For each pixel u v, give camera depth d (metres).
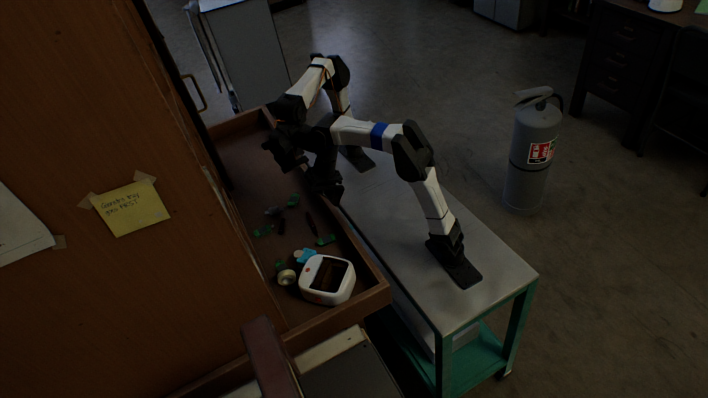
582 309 1.884
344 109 1.434
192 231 0.764
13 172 0.563
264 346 0.694
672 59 2.005
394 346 1.887
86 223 0.658
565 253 2.097
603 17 2.310
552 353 1.770
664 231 2.105
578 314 1.871
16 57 0.489
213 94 3.710
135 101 0.583
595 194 2.331
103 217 0.662
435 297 1.181
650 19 2.076
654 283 1.921
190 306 0.878
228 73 3.033
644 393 1.615
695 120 2.633
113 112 0.578
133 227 0.698
